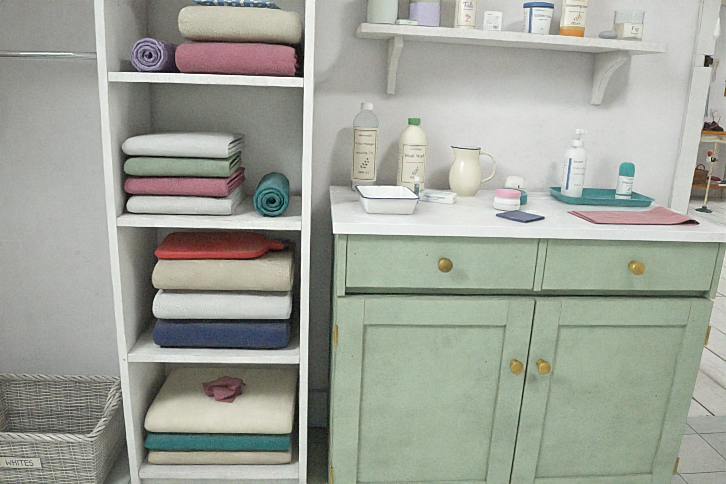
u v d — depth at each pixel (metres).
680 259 1.276
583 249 1.250
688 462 1.699
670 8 1.575
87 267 1.649
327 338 1.766
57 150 1.554
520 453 1.380
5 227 1.599
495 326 1.290
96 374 1.741
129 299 1.373
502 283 1.257
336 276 1.252
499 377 1.322
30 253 1.624
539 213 1.361
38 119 1.528
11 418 1.680
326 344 1.771
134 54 1.221
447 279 1.244
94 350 1.719
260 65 1.224
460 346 1.297
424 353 1.295
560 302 1.278
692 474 1.641
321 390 1.806
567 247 1.246
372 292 1.263
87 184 1.585
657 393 1.375
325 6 1.509
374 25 1.362
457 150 1.526
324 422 1.824
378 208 1.263
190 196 1.318
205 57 1.208
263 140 1.561
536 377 1.325
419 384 1.315
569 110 1.633
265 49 1.219
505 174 1.670
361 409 1.321
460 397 1.333
